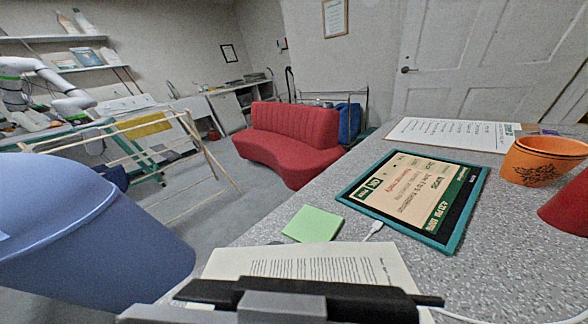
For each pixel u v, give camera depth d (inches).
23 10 72.24
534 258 8.28
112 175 43.10
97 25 86.32
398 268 8.75
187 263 42.46
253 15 117.75
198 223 57.39
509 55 41.76
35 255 22.40
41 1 74.28
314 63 84.90
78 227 24.75
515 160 11.49
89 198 26.42
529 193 11.41
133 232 31.61
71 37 77.49
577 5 33.36
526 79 42.09
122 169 43.76
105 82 94.32
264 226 12.38
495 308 7.02
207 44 120.89
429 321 6.89
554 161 10.10
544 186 11.70
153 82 107.91
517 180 11.94
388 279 8.34
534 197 11.10
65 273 25.11
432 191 12.37
